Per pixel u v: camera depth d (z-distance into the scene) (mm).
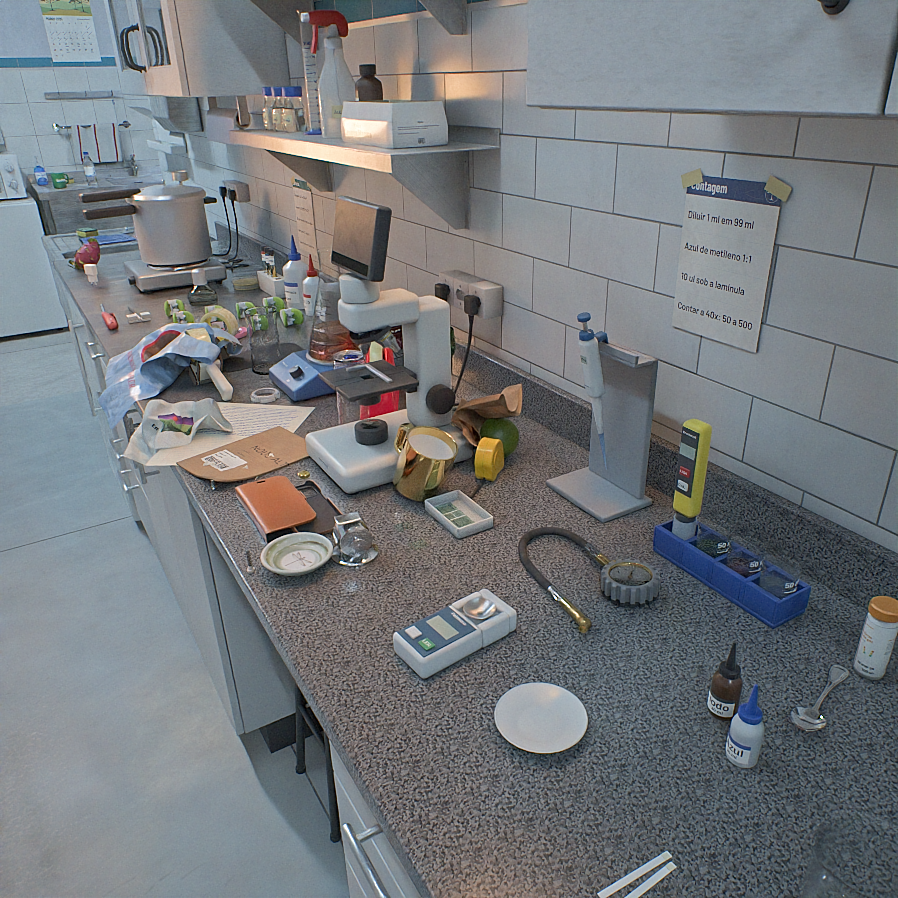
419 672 824
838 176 837
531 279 1373
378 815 692
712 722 765
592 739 749
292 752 1869
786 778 703
